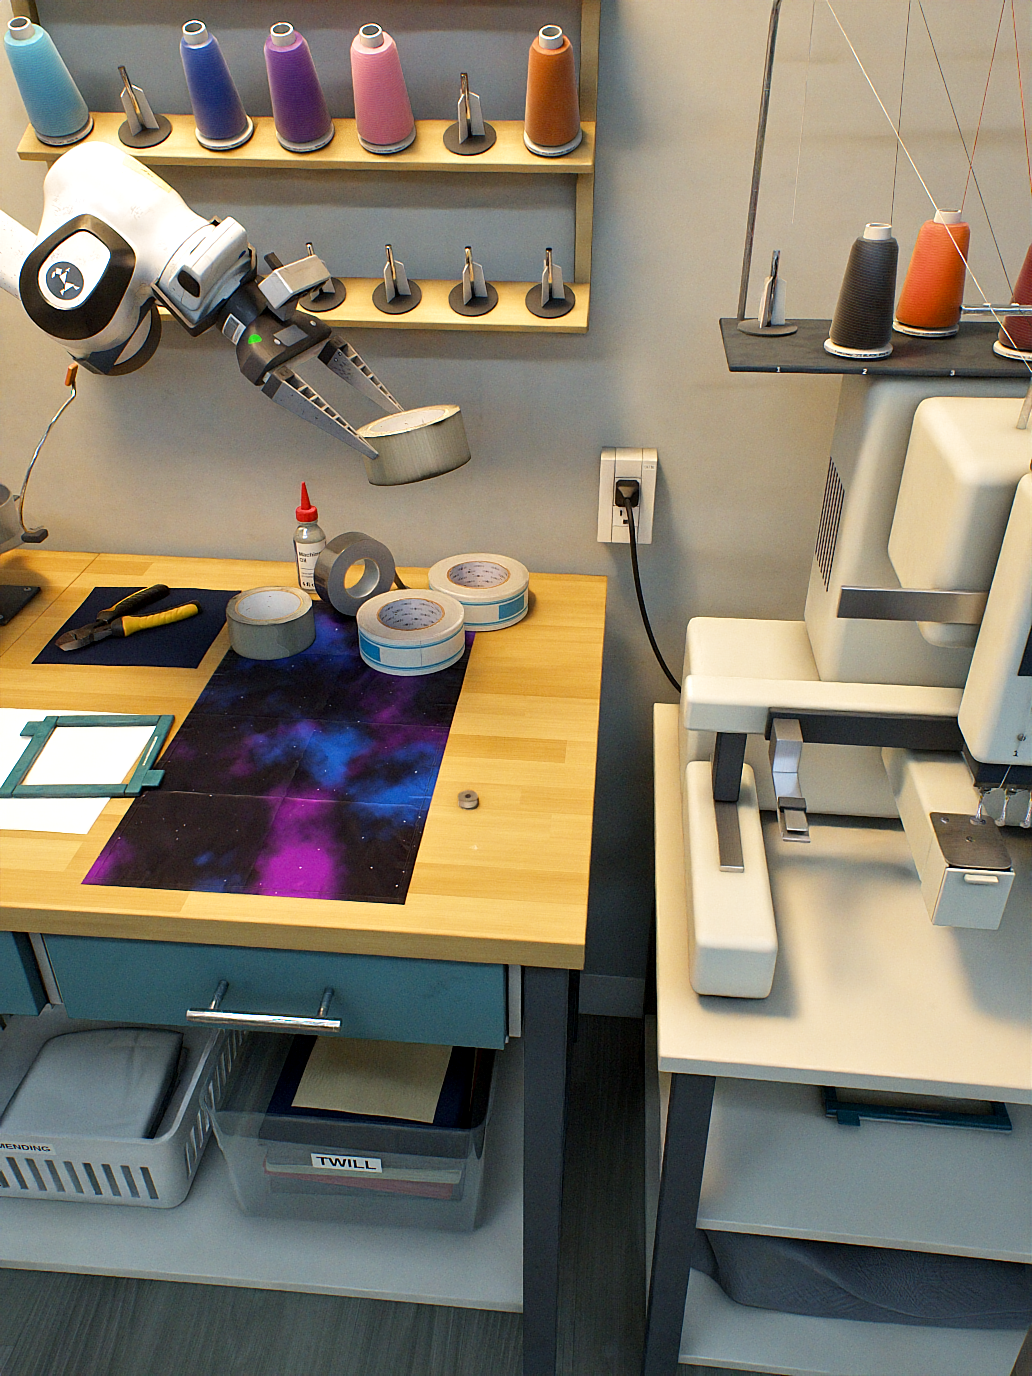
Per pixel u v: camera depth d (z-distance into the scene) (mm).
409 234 1341
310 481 1525
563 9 1206
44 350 1463
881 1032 1092
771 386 1396
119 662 1334
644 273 1339
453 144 1227
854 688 1171
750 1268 1437
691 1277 1478
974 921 1049
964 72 1203
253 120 1269
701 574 1542
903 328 1141
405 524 1545
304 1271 1465
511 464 1483
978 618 963
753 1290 1440
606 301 1360
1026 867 1296
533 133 1199
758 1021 1103
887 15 1182
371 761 1165
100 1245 1497
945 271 1100
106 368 1065
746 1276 1438
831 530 1226
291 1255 1483
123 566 1555
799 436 1426
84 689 1285
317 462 1509
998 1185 1286
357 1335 1553
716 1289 1465
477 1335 1553
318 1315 1576
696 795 1256
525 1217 1211
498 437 1465
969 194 1263
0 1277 1627
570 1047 1789
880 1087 1061
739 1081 1401
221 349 1439
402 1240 1499
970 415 1006
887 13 1182
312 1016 999
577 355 1398
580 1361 1525
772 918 1095
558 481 1490
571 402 1431
